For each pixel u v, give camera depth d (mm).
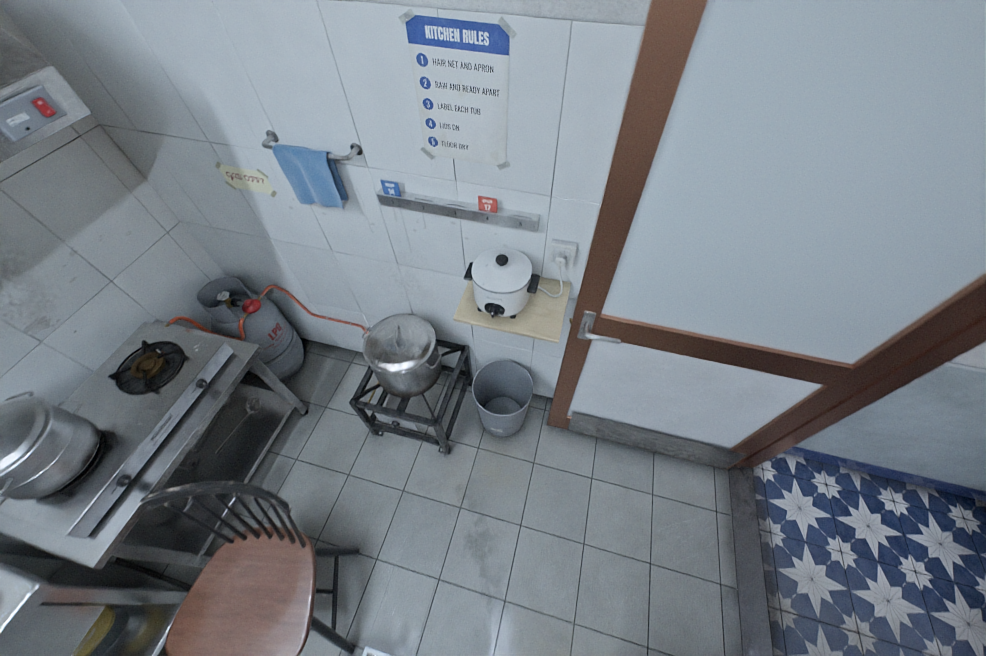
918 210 799
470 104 1020
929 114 673
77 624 1136
